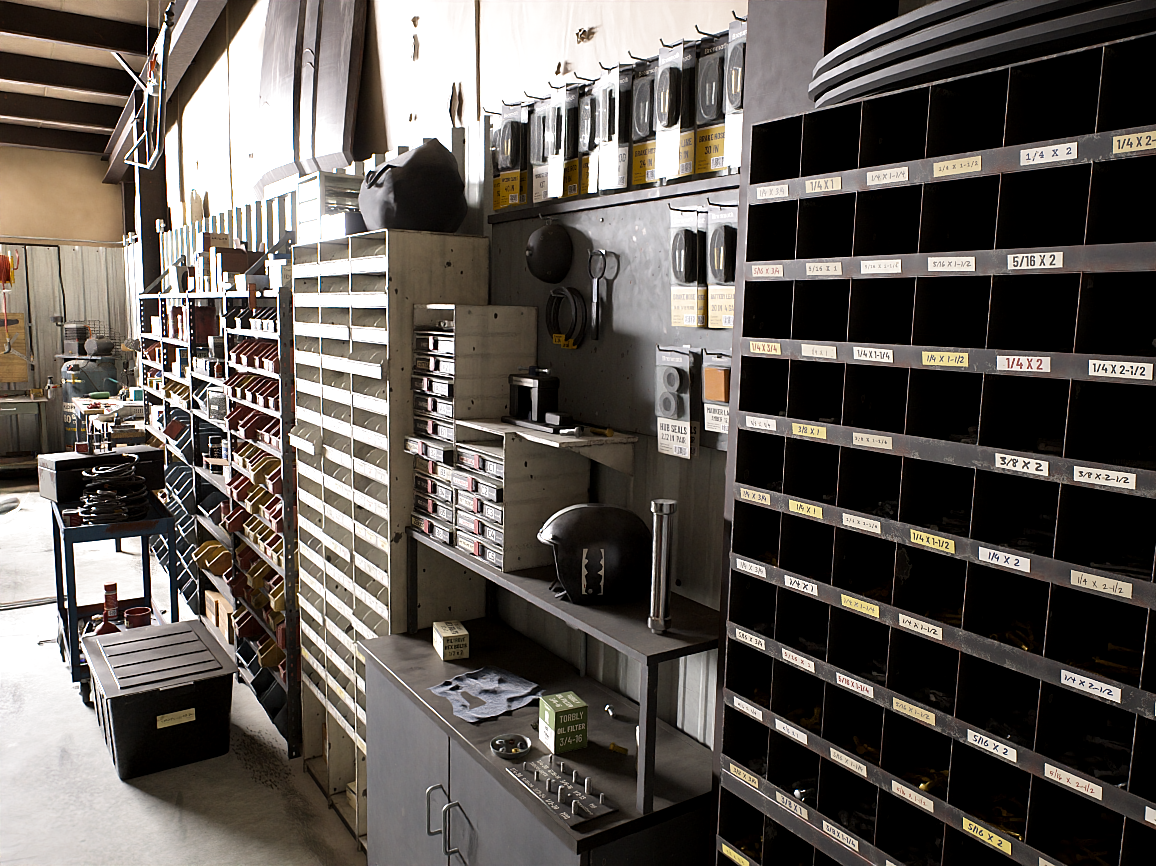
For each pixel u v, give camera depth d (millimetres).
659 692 2146
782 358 1311
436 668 2402
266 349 3776
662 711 2151
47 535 7051
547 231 2300
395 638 2615
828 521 1254
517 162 2420
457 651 2467
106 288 9628
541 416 2208
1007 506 1110
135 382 9494
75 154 9465
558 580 2129
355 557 2880
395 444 2591
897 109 1206
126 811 3245
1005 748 1048
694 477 2026
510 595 2789
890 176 1135
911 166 1107
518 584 2090
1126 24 917
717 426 1842
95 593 5670
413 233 2539
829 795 1316
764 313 1396
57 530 4707
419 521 2563
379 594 2743
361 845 3037
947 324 1161
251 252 4616
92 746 3715
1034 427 1121
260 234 4983
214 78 6332
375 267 2592
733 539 1421
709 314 1842
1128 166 949
